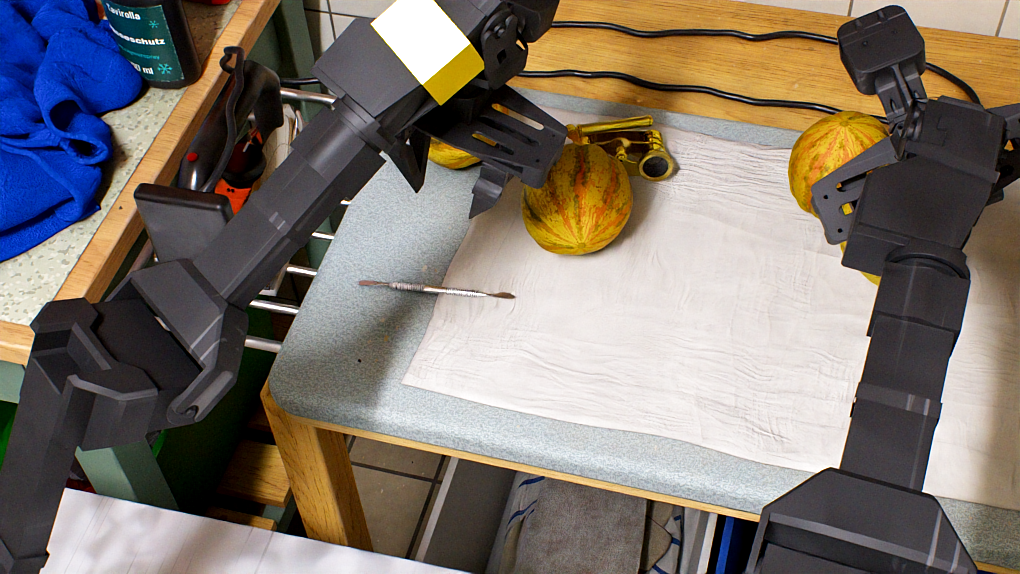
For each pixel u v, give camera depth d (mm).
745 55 1328
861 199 722
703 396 1037
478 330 1088
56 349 785
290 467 1200
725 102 1285
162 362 793
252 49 1457
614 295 1106
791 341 1068
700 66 1320
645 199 1175
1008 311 1079
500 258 1137
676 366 1057
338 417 1056
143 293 819
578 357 1066
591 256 1135
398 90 789
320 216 807
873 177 724
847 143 1091
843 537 616
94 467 1316
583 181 1072
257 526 1787
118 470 1306
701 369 1054
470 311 1101
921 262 695
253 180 1141
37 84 1215
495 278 1123
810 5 1374
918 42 838
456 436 1032
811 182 1103
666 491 1008
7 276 1146
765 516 625
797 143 1126
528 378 1055
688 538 1825
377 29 798
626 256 1133
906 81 845
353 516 1296
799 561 609
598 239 1092
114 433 761
